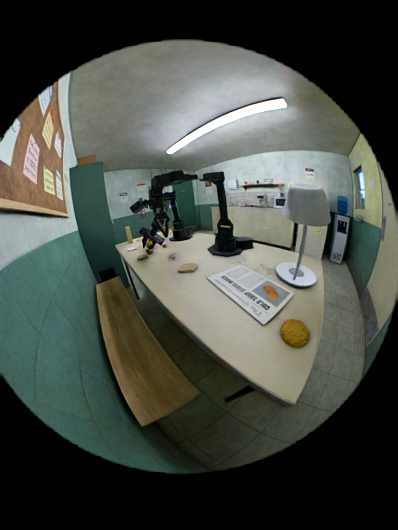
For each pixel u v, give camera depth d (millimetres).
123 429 114
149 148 1949
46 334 177
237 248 724
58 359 164
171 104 778
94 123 725
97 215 1301
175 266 628
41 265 287
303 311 242
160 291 452
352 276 853
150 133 1402
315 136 655
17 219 149
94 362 359
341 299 709
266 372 146
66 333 291
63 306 368
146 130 1290
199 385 564
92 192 1177
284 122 754
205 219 4718
